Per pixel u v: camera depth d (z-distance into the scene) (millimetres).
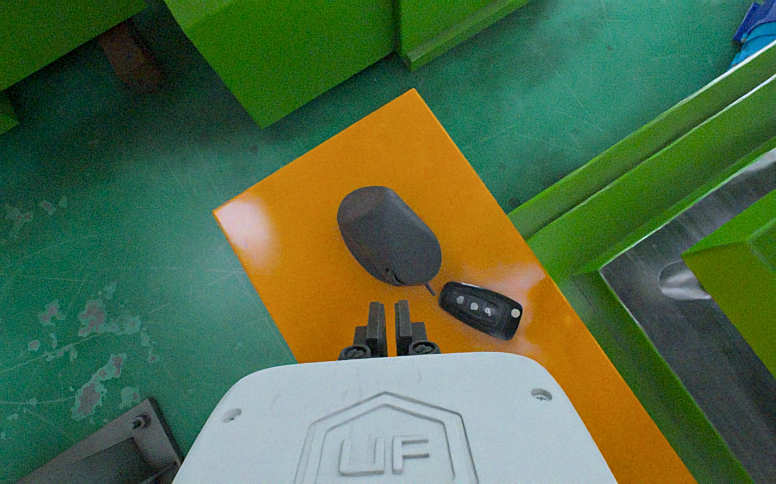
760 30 1165
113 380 1151
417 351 153
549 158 1234
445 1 1116
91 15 1079
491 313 357
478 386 106
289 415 99
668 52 1285
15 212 1246
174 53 1327
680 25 1301
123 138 1280
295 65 1041
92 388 1149
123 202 1243
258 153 1259
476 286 364
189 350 1161
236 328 1169
